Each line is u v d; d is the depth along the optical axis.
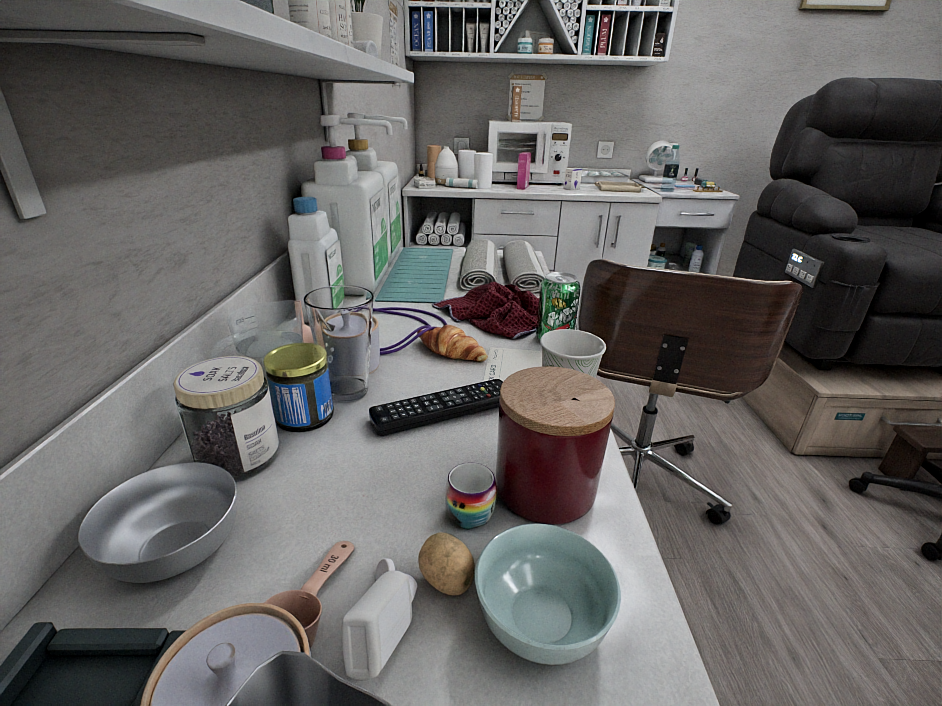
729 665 1.251
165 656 0.292
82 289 0.456
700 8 2.406
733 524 1.676
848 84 1.980
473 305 0.918
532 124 2.337
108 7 0.238
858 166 2.055
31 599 0.400
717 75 2.535
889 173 2.053
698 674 0.359
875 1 2.362
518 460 0.459
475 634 0.382
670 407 2.319
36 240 0.407
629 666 0.363
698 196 2.333
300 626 0.311
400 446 0.588
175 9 0.265
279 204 0.900
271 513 0.489
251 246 0.794
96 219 0.470
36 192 0.397
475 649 0.372
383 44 1.780
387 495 0.515
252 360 0.541
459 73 2.566
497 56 2.261
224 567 0.432
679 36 2.462
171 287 0.589
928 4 2.371
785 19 2.416
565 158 2.426
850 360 1.880
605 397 0.466
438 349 0.780
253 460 0.528
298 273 0.847
